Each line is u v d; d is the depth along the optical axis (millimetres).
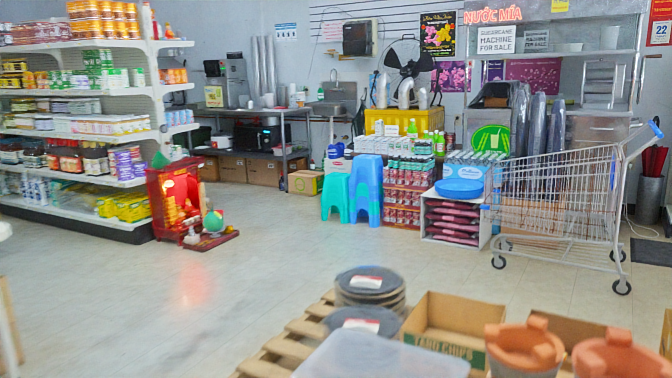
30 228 4447
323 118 5498
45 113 4410
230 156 5562
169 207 3874
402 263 3378
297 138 5754
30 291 3183
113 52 4045
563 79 4187
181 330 2641
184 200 4199
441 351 1913
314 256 3558
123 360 2394
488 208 3088
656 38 3773
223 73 5547
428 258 3444
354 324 2102
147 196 4048
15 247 3985
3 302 2291
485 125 3933
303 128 5675
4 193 4908
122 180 3800
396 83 4959
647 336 2424
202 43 6128
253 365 2106
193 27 6137
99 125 3771
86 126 3852
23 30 3865
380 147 4393
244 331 2605
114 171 3900
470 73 4563
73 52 4309
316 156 5681
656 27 3756
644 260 3253
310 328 2377
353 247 3698
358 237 3899
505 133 3870
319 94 5326
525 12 3583
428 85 4796
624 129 3455
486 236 3667
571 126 3631
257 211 4680
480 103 4408
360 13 4947
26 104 4537
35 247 3966
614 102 4041
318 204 4828
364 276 2455
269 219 4430
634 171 4093
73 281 3304
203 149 5860
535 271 3178
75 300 3033
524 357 1558
